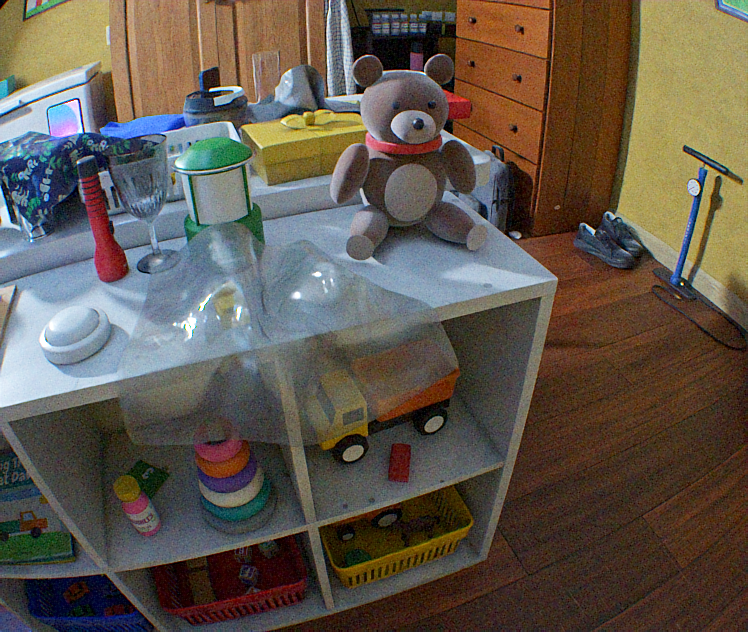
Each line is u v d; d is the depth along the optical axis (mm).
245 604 852
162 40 1875
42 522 672
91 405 826
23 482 731
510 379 764
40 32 1941
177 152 836
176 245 715
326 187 788
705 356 1579
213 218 600
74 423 715
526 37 1855
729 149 1571
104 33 2158
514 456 835
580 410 1407
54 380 482
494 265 660
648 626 858
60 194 615
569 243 2212
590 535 1080
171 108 2070
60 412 661
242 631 884
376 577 975
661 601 904
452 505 1043
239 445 669
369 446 862
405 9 2709
